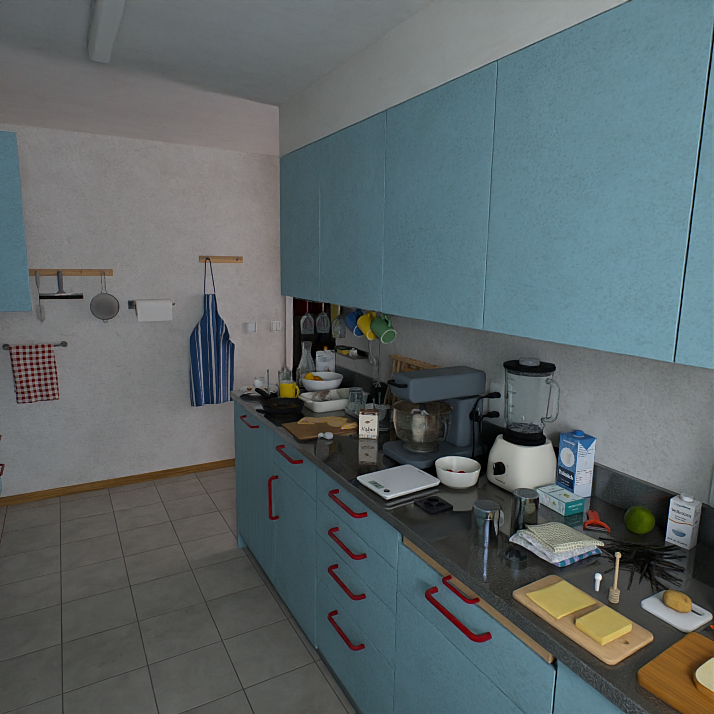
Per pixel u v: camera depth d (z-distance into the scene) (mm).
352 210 2131
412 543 1436
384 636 1599
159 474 3938
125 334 3682
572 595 1107
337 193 2232
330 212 2301
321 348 6807
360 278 2113
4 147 2283
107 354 3645
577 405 1674
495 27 1397
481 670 1214
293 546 2227
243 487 2826
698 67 971
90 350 3590
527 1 1300
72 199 3400
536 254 1330
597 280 1185
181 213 3736
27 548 2974
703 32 960
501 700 1162
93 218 3474
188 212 3758
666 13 1014
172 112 2874
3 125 3166
